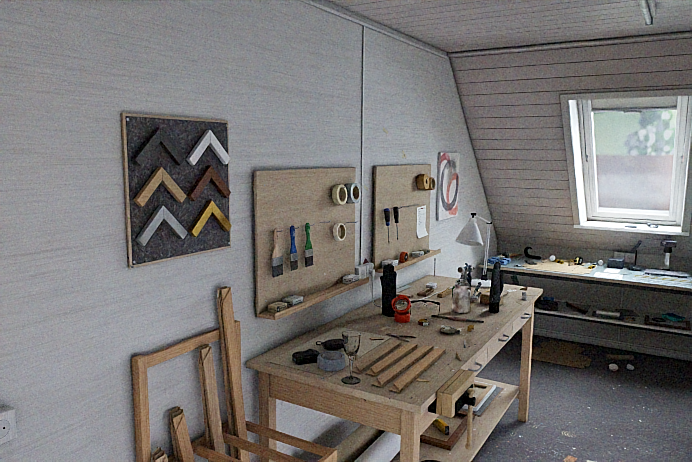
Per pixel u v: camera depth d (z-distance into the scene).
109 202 1.753
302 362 2.327
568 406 3.970
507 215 5.243
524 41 3.641
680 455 3.340
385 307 3.028
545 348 5.111
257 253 2.347
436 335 2.716
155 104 1.875
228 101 2.171
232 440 2.170
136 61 1.798
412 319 2.972
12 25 1.464
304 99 2.600
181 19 1.942
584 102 4.283
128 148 1.780
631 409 3.932
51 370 1.631
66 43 1.593
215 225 2.141
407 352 2.456
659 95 3.689
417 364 2.304
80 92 1.641
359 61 3.003
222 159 2.120
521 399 3.721
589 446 3.433
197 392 2.149
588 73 3.775
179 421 2.004
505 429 3.634
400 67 3.432
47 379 1.622
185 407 2.101
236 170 2.240
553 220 5.054
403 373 2.249
